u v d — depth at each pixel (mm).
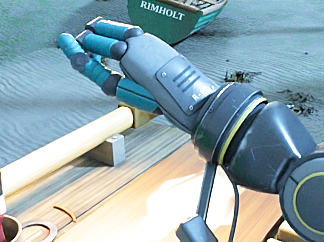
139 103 377
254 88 367
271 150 339
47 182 1087
